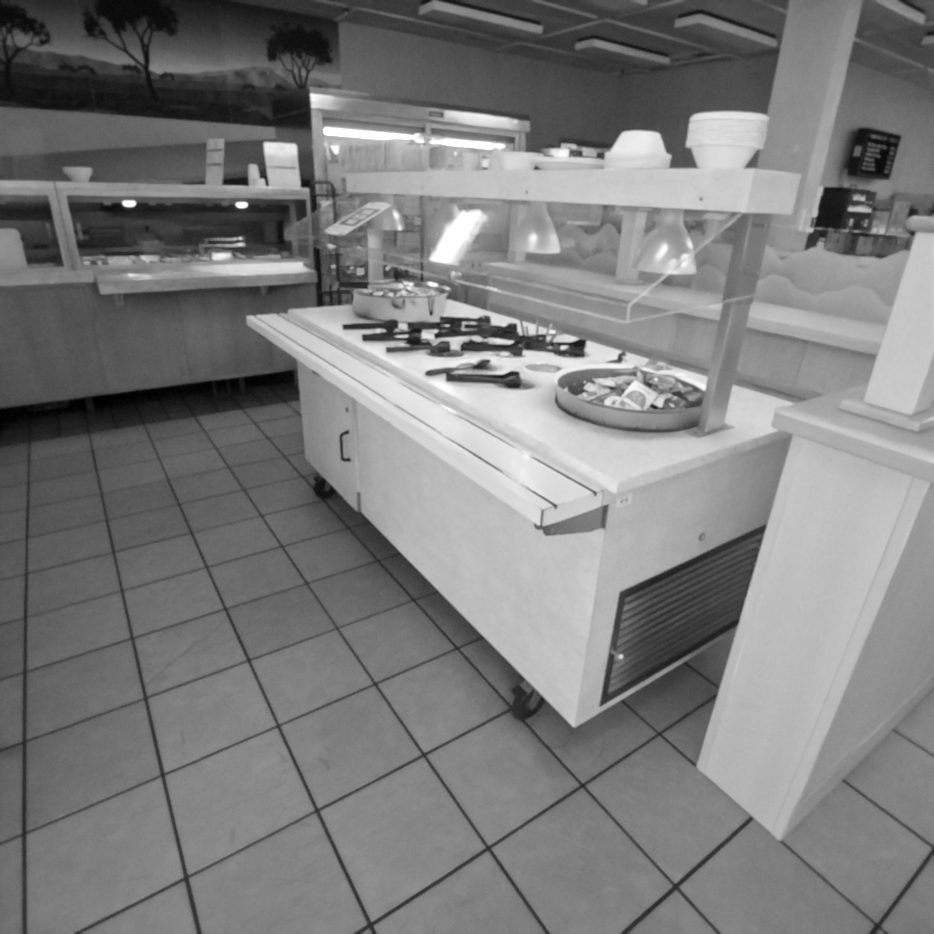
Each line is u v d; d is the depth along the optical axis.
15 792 1.466
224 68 5.478
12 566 2.333
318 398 2.625
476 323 2.608
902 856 1.403
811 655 1.267
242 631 2.051
